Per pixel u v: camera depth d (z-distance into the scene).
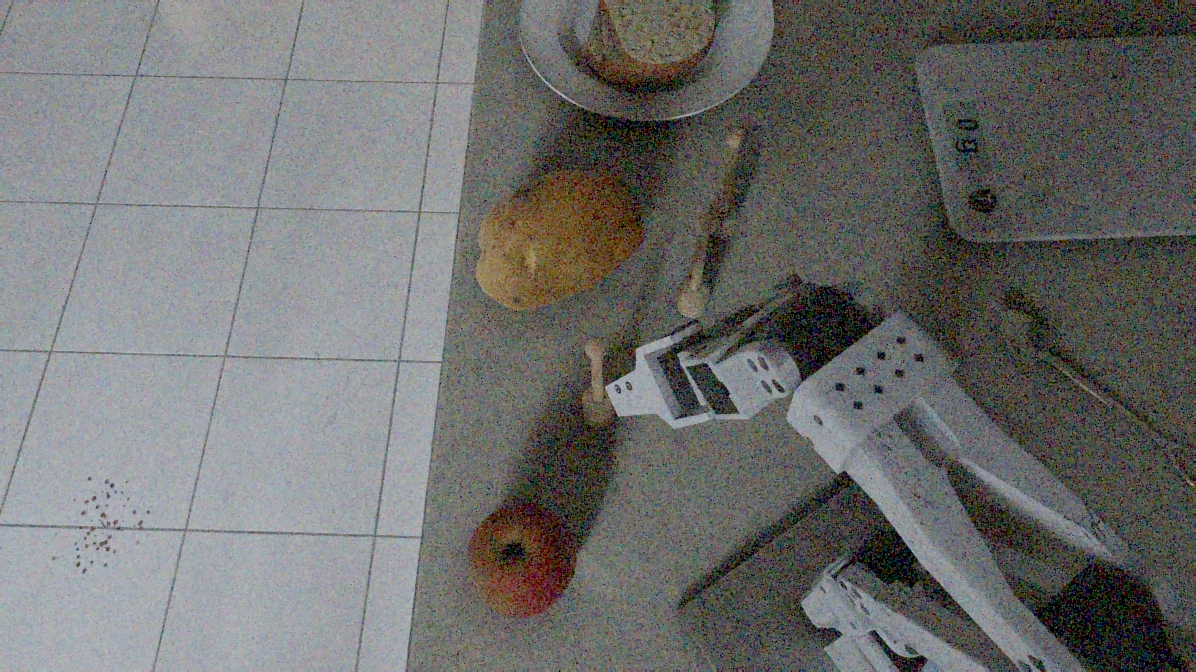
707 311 0.621
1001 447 0.325
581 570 0.551
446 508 0.567
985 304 0.621
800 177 0.665
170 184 1.750
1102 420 0.586
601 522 0.563
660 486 0.572
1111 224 0.625
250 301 1.645
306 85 1.845
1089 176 0.641
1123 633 0.292
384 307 1.637
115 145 1.790
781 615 0.531
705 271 0.634
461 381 0.602
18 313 1.640
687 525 0.561
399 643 1.399
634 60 0.650
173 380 1.583
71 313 1.639
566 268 0.576
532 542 0.501
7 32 1.909
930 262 0.635
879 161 0.670
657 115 0.668
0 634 1.413
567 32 0.713
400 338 1.611
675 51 0.655
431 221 1.710
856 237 0.644
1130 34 0.716
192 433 1.543
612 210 0.584
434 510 0.567
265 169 1.763
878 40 0.717
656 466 0.577
